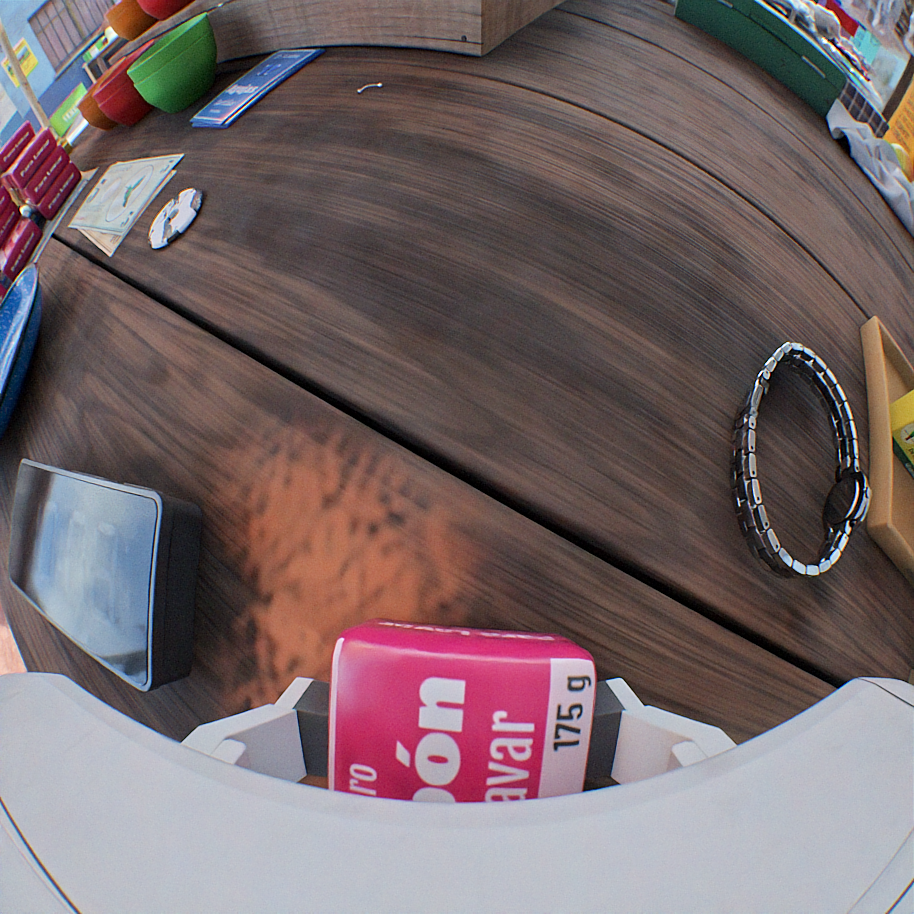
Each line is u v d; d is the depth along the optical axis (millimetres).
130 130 207
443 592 102
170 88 162
